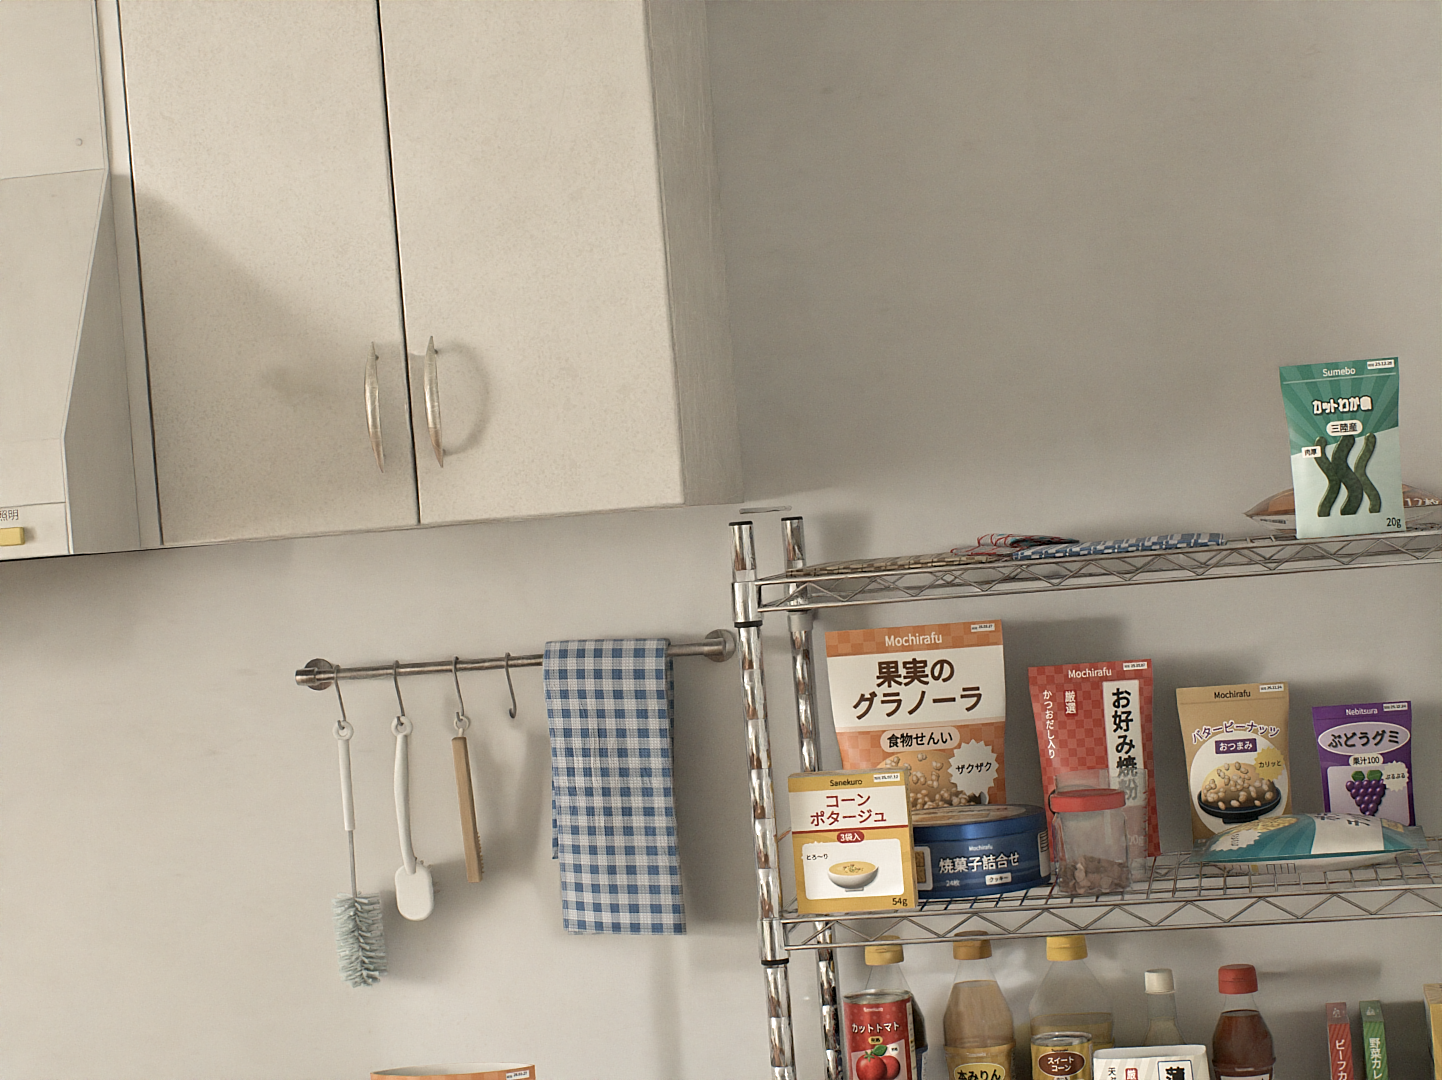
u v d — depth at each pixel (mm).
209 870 3478
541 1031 3412
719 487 3200
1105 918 3297
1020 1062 3317
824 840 2970
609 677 3320
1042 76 3288
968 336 3309
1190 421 3268
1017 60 3292
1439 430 3222
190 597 3475
